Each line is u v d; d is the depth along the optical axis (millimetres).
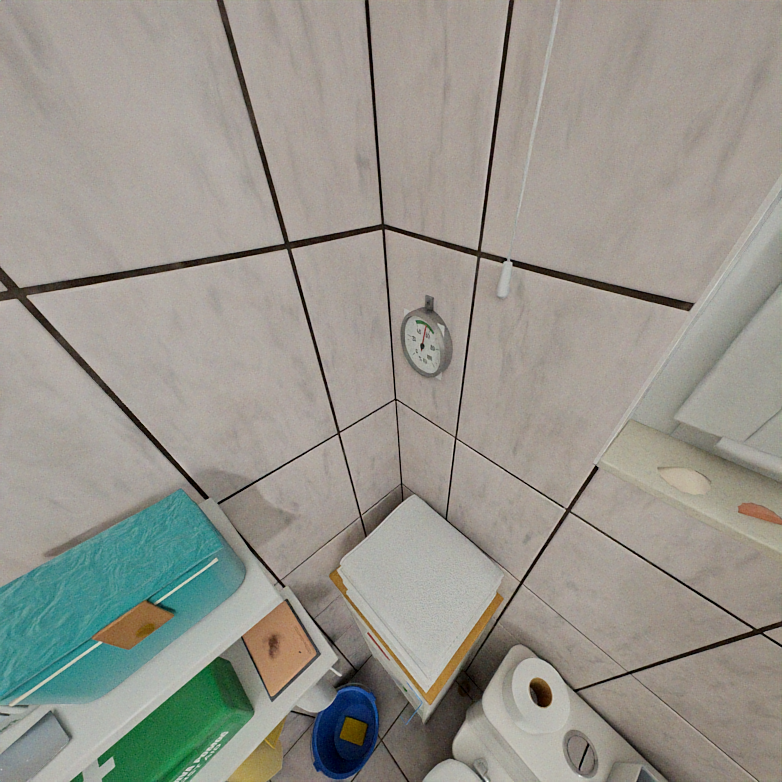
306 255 336
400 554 590
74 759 237
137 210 237
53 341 240
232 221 279
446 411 484
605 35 195
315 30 262
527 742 608
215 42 228
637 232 226
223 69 236
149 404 301
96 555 256
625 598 424
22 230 208
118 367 272
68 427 269
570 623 553
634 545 368
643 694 511
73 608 230
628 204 222
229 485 408
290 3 245
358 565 579
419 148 305
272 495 471
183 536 268
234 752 458
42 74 189
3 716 234
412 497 667
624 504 348
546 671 605
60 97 196
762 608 305
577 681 650
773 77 165
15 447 254
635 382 276
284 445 439
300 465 481
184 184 248
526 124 240
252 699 498
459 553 575
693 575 336
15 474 262
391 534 616
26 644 215
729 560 302
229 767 448
